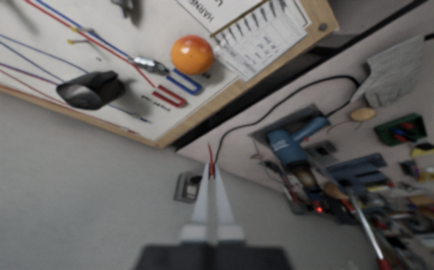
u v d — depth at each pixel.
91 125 0.450
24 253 0.230
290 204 0.925
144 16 0.231
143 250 0.074
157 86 0.329
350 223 0.799
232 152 0.586
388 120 0.445
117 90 0.298
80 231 0.284
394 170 0.717
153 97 0.352
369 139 0.520
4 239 0.228
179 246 0.076
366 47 0.287
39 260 0.235
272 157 0.617
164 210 0.414
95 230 0.298
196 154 0.597
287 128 0.467
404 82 0.325
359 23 0.830
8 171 0.279
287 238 0.685
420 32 0.267
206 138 0.514
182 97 0.352
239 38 0.255
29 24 0.239
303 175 0.337
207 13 0.229
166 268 0.066
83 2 0.218
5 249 0.223
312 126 0.401
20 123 0.341
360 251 1.175
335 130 0.481
